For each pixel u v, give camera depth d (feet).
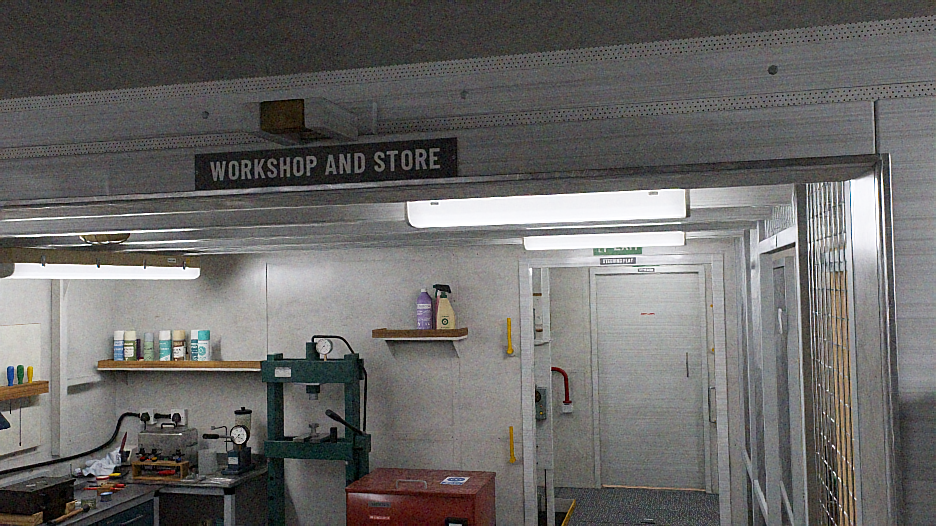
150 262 13.145
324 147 2.403
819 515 5.915
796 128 2.091
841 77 2.096
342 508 14.642
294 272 14.995
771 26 2.116
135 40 2.128
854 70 2.089
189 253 13.589
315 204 2.717
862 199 2.217
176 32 2.068
